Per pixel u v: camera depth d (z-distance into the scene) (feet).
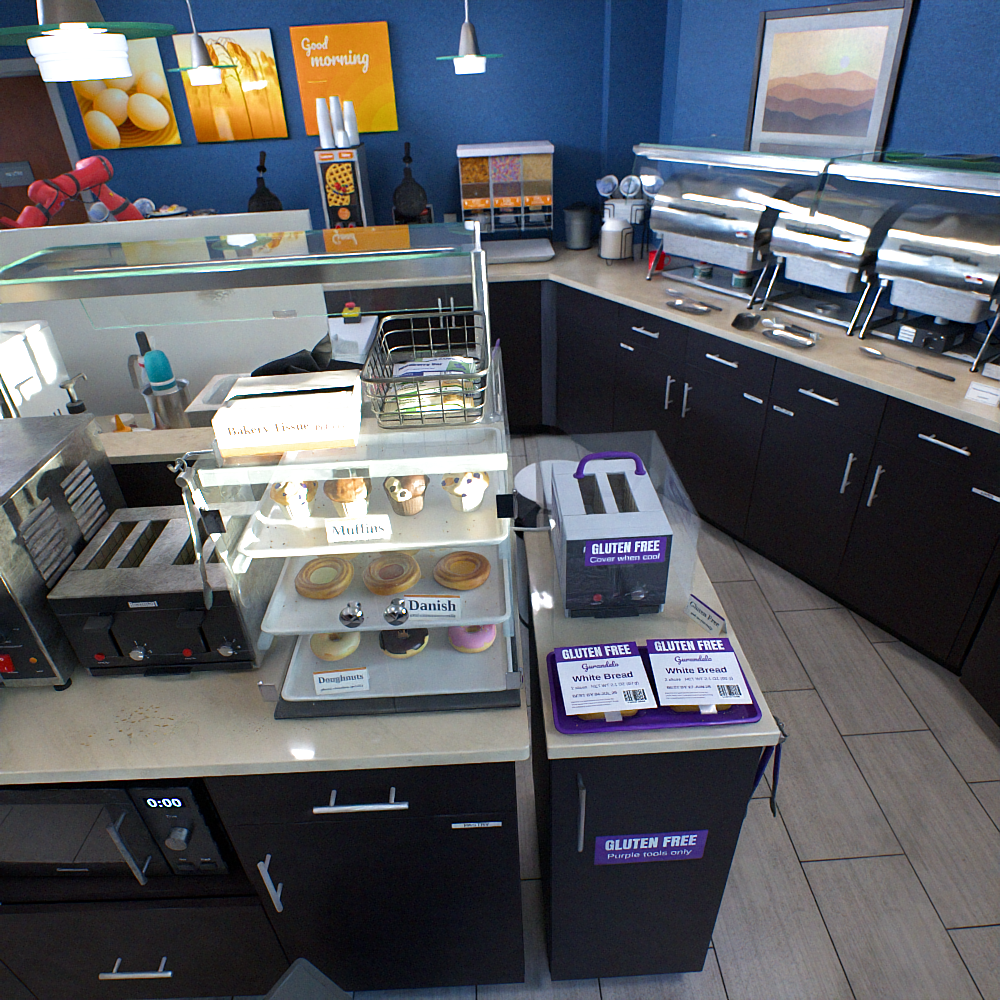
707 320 8.778
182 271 4.308
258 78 11.479
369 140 12.131
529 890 5.814
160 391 6.097
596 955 4.709
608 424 11.220
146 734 3.511
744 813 3.850
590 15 11.231
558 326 11.544
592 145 12.294
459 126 12.061
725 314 8.959
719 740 3.366
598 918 4.430
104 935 4.374
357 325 9.711
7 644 3.516
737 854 5.994
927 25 7.454
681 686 3.461
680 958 4.781
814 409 7.769
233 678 3.824
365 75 11.516
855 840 6.043
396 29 11.249
